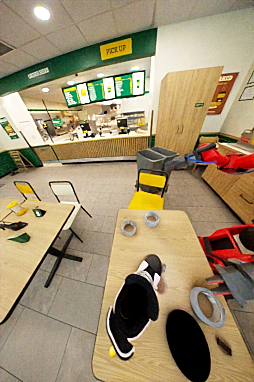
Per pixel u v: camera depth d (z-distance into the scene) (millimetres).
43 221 783
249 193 1096
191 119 1705
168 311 351
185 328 309
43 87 3009
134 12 1090
